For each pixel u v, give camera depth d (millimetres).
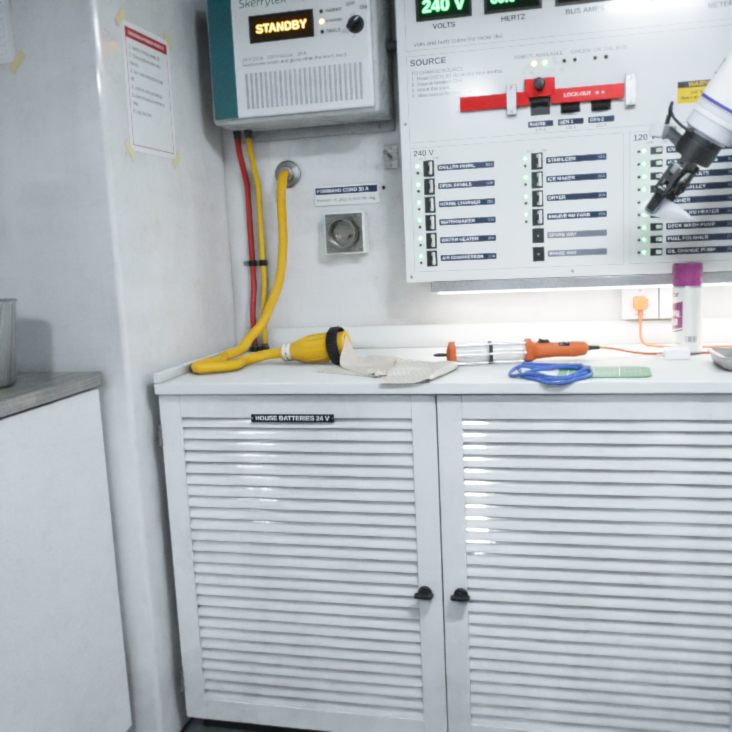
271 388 1741
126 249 1760
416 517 1722
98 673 1741
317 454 1765
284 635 1850
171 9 1967
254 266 2273
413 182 2010
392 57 2109
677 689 1652
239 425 1791
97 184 1711
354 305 2238
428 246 2024
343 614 1800
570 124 1902
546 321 2122
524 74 1909
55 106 1707
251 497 1821
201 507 1854
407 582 1752
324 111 1998
